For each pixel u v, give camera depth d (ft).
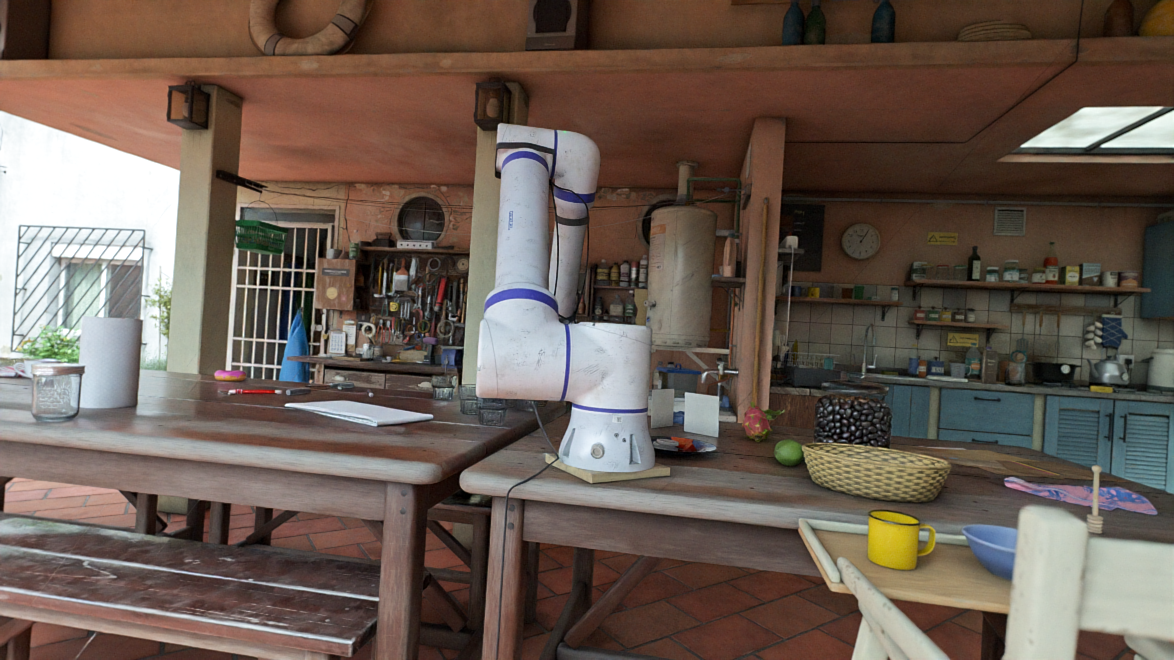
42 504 10.021
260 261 16.660
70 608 3.933
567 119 10.509
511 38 9.498
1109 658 6.962
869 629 2.338
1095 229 13.273
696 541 3.548
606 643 6.568
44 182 21.177
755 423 5.545
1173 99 8.361
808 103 9.205
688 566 8.964
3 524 5.153
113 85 10.260
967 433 11.872
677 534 3.568
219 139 10.033
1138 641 2.234
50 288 21.178
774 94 8.952
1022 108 8.935
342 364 14.063
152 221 20.415
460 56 8.803
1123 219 13.185
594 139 11.487
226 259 10.329
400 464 3.586
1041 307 13.346
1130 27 7.659
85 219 20.868
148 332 20.375
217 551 4.834
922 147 10.845
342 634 3.669
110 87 10.363
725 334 14.581
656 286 12.228
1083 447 11.555
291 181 16.606
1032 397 11.688
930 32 8.459
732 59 8.138
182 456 3.822
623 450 3.691
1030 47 7.533
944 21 8.430
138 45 10.660
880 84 8.413
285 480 3.901
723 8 8.948
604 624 6.998
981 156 11.141
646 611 7.399
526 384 3.661
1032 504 3.728
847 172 12.622
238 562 4.643
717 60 8.170
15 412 4.479
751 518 3.314
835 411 4.538
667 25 9.085
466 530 9.054
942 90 8.488
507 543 3.717
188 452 3.805
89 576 4.258
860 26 8.617
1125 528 3.307
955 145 10.639
